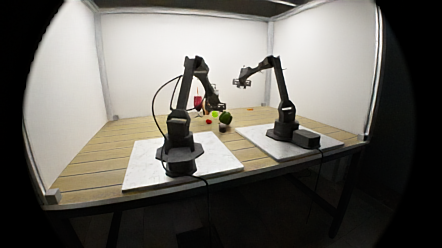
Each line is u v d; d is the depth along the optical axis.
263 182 1.810
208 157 0.705
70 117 0.736
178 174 0.561
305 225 1.254
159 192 0.538
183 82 0.747
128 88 1.343
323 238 1.125
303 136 0.778
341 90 1.026
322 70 1.141
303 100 1.345
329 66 1.083
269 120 1.277
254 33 1.560
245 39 1.549
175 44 1.369
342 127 1.049
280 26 1.473
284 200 1.539
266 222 1.309
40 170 0.425
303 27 1.235
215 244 1.250
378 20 0.703
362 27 0.829
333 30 1.008
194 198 1.591
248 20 1.507
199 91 1.543
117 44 1.228
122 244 1.100
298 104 1.402
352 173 0.952
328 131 1.028
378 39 0.732
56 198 0.434
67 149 0.678
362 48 0.857
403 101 1.134
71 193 0.494
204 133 0.980
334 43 1.019
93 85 1.068
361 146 0.882
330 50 1.056
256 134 0.954
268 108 1.685
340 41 0.978
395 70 1.159
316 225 1.243
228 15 1.401
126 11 1.151
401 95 1.144
